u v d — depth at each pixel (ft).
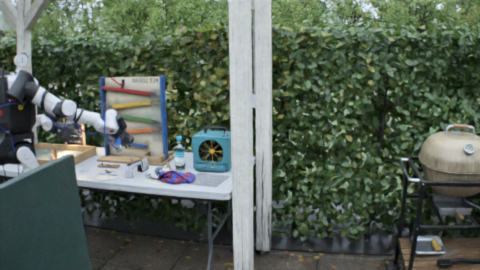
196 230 10.513
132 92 8.852
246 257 7.355
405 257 7.860
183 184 7.570
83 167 8.620
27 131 6.711
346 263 9.149
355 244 10.019
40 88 6.137
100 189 7.889
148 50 9.804
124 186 7.578
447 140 7.015
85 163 8.925
